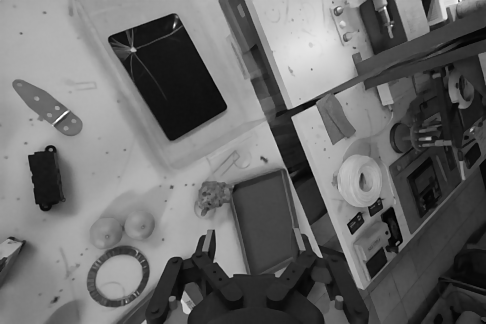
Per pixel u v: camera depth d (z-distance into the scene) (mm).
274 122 1339
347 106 918
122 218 564
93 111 546
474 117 1222
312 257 211
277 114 1627
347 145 912
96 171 545
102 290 543
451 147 1211
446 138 793
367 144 959
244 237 692
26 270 488
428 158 1126
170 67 610
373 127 977
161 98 598
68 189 522
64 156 521
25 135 494
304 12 842
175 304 177
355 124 933
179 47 621
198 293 631
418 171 1081
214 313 165
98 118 550
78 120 532
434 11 1058
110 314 548
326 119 868
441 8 1038
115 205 559
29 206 493
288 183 742
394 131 1014
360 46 959
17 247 439
